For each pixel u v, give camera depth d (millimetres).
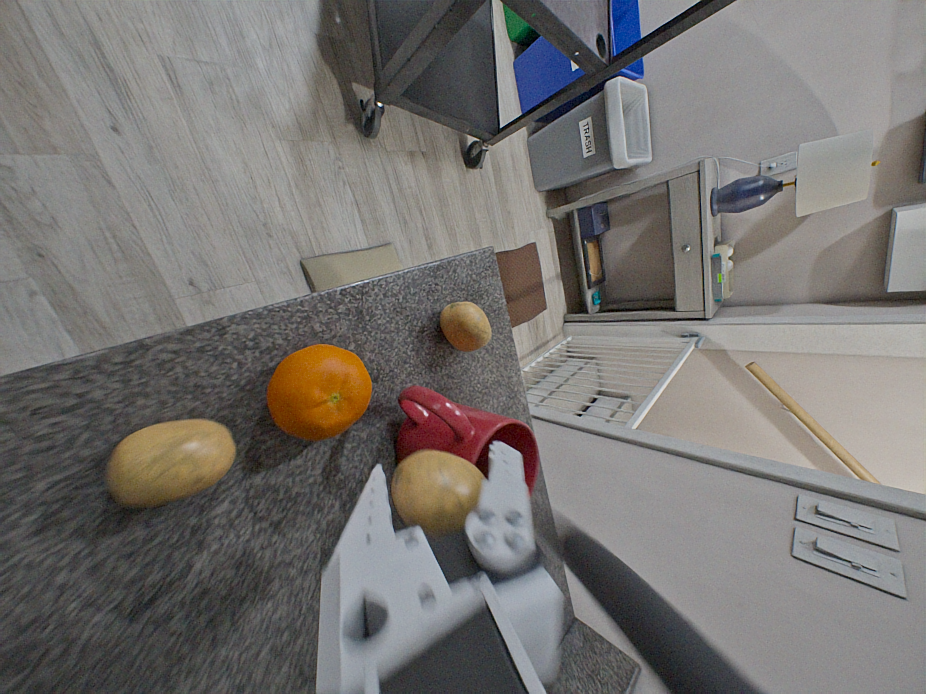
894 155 1176
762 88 1339
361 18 1144
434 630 67
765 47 1294
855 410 1292
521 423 245
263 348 212
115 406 169
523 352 1855
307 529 236
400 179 1276
